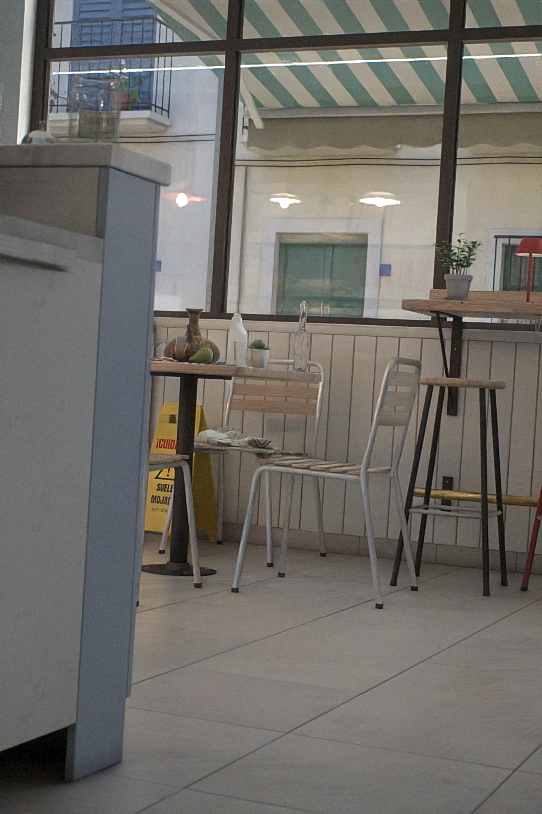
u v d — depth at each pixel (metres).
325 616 4.214
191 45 6.298
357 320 5.976
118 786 2.312
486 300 5.623
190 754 2.542
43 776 2.345
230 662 3.416
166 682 3.143
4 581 2.094
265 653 3.558
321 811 2.244
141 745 2.585
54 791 2.264
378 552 5.817
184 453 5.004
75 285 2.229
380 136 8.270
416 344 5.763
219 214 6.234
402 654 3.660
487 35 5.766
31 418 2.135
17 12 6.540
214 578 4.895
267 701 3.010
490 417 5.637
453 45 5.821
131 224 2.384
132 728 2.707
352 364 5.872
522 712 3.055
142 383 2.455
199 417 5.881
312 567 5.365
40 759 2.451
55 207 2.342
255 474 4.613
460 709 3.044
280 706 2.970
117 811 2.178
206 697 3.014
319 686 3.196
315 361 5.752
